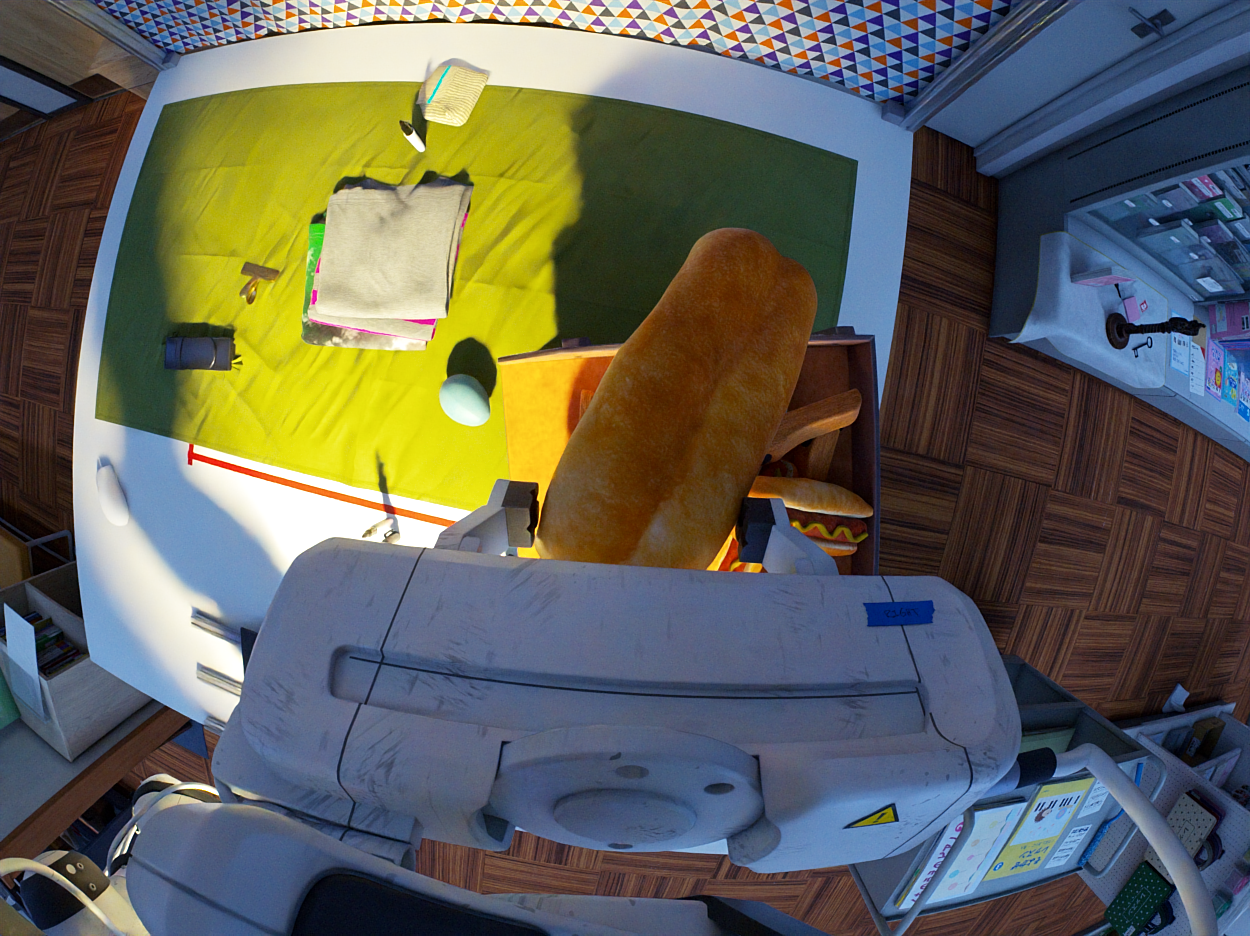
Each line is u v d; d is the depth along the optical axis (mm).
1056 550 1714
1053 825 886
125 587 766
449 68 667
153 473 743
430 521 764
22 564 1220
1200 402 1283
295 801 96
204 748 1730
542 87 692
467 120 695
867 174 718
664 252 728
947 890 883
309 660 115
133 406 726
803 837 98
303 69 668
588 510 176
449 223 679
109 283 696
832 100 702
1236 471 1721
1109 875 1455
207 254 702
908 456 1652
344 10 613
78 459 733
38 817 625
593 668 123
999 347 1616
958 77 524
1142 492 1703
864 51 593
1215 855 843
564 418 514
